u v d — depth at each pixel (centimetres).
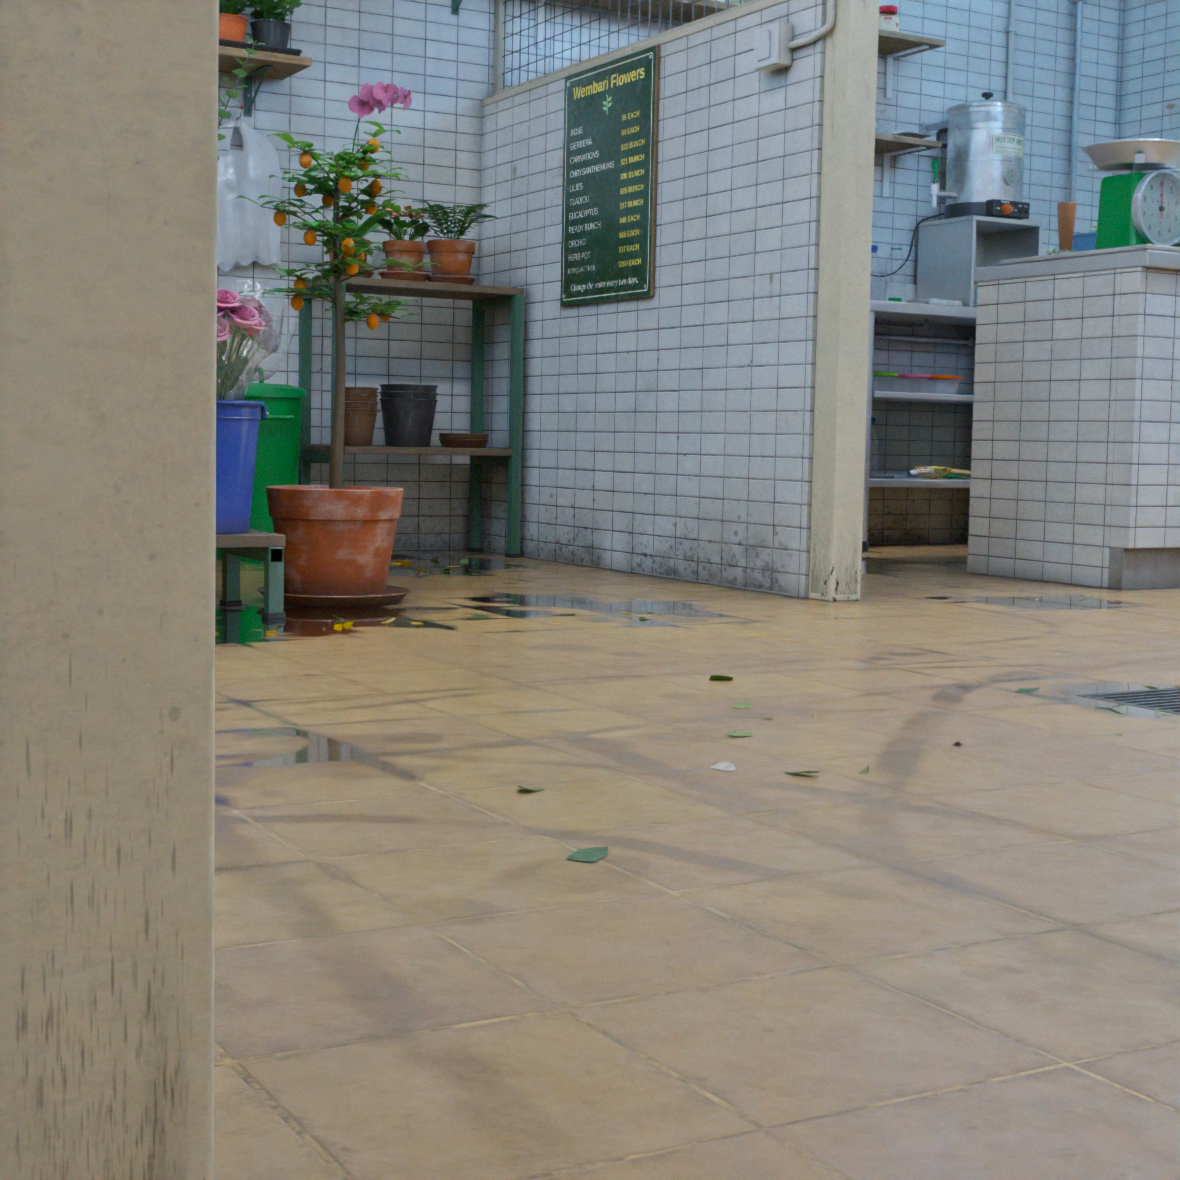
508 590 383.5
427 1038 97.0
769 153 386.6
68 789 58.4
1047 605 374.3
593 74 450.4
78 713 58.3
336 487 346.7
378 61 492.8
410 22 496.6
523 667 255.1
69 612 57.9
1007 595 397.7
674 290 421.4
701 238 410.8
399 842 143.7
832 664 266.1
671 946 115.7
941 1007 104.2
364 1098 88.0
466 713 211.6
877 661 271.0
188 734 60.2
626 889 130.2
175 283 58.8
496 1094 88.9
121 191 57.7
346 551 338.1
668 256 423.4
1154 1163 81.8
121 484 58.4
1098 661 276.8
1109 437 421.8
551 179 473.6
